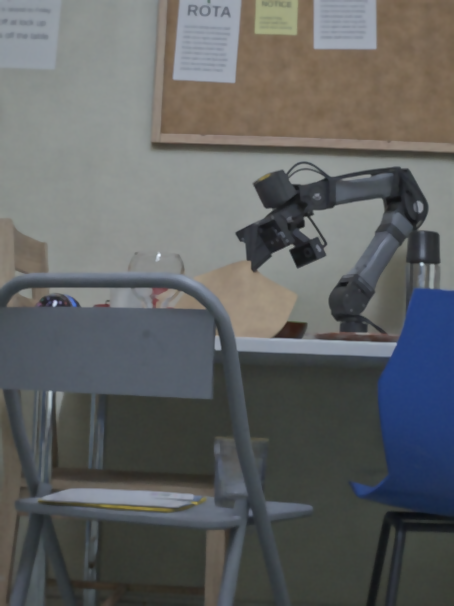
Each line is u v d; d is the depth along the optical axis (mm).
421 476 1988
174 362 1735
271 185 2653
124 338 1762
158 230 3041
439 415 1966
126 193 3053
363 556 2942
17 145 3081
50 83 3090
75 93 3084
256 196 3034
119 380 1759
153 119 3041
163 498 1966
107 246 3045
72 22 3101
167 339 1742
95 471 2725
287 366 2993
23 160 3076
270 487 2970
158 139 3036
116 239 3045
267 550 1844
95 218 3053
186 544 2970
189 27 3064
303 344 2233
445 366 1962
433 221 3003
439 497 1995
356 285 2742
